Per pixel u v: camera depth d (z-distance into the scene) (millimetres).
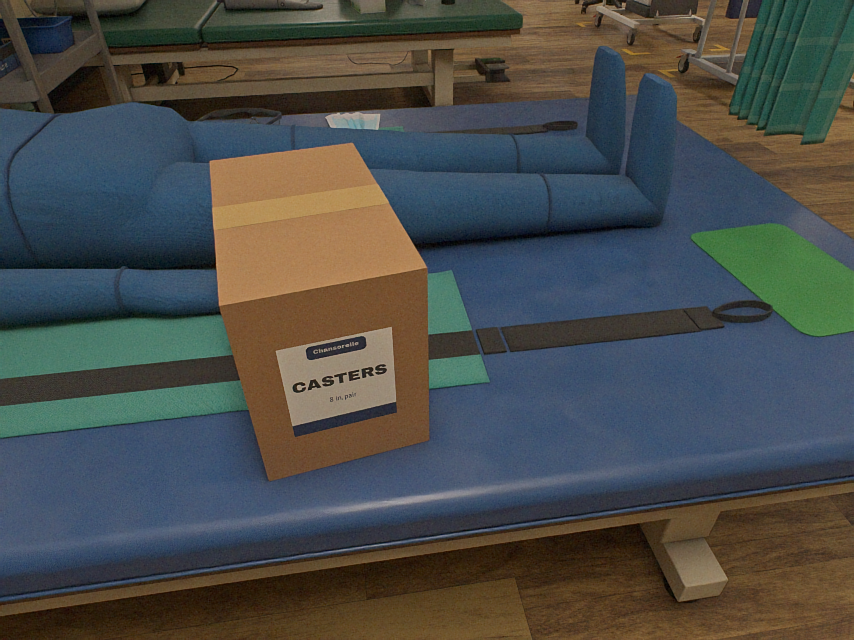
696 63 3359
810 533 1086
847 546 1064
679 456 607
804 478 631
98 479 592
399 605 988
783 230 980
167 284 792
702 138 1324
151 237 821
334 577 1028
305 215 569
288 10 2639
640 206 955
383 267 493
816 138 1542
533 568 1037
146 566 550
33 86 1652
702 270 888
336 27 2436
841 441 623
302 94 3297
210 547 549
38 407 671
